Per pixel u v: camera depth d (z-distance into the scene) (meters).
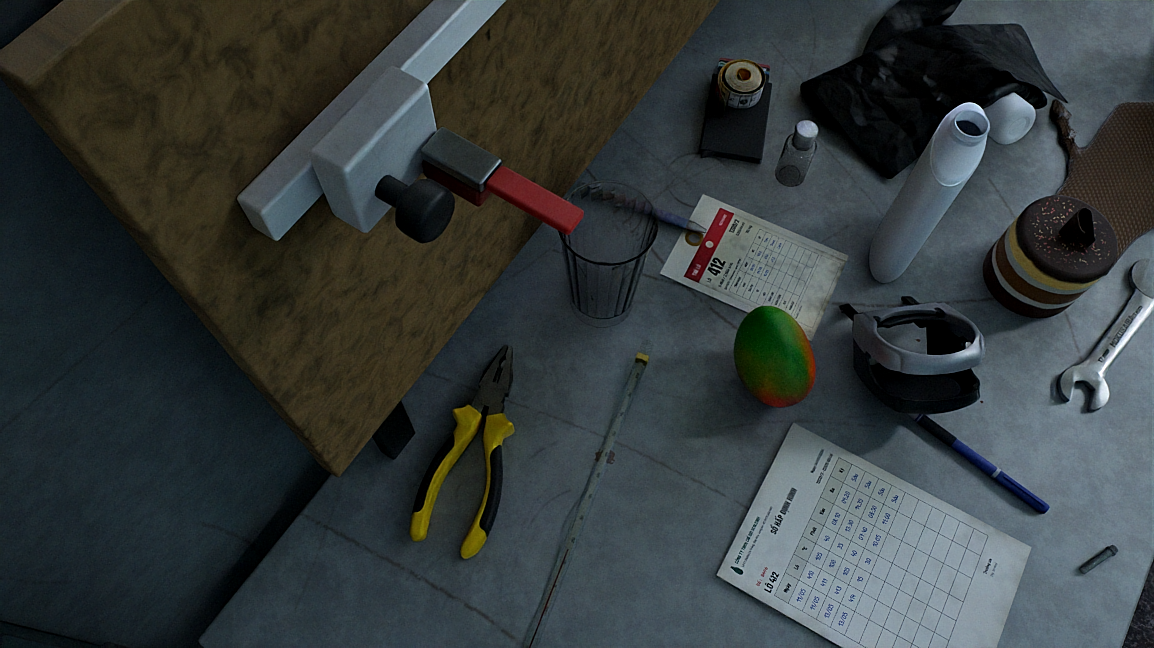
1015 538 0.718
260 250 0.419
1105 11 0.975
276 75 0.366
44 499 0.480
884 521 0.718
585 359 0.781
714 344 0.789
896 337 0.795
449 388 0.766
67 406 0.458
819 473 0.735
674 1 0.747
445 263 0.614
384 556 0.703
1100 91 0.925
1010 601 0.692
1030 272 0.759
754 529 0.713
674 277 0.817
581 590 0.694
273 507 0.734
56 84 0.279
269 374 0.485
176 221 0.359
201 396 0.559
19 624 0.517
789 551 0.706
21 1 0.326
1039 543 0.716
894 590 0.694
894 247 0.771
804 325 0.797
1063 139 0.893
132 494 0.549
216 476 0.627
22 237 0.380
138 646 0.656
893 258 0.782
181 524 0.619
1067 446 0.753
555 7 0.557
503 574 0.698
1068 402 0.771
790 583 0.695
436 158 0.410
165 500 0.585
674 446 0.747
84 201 0.399
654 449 0.745
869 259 0.826
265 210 0.380
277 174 0.387
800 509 0.721
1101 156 0.878
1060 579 0.704
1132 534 0.721
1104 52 0.949
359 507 0.719
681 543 0.711
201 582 0.691
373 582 0.694
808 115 0.904
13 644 0.495
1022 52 0.911
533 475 0.734
